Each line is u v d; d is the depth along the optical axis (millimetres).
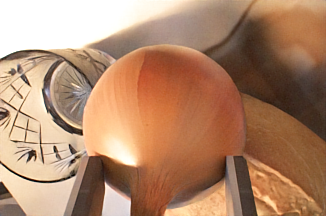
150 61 263
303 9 370
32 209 459
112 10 404
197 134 250
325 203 333
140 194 243
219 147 257
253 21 380
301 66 378
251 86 390
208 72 265
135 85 255
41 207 456
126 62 270
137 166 249
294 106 385
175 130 248
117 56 411
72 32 416
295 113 386
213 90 259
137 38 404
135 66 263
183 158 249
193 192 261
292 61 379
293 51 377
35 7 420
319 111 381
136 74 258
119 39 408
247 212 221
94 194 239
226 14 384
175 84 253
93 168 253
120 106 254
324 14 367
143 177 246
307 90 381
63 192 448
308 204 327
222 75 272
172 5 392
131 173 250
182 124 248
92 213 234
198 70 262
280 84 384
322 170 335
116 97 257
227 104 261
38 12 420
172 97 250
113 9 404
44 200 454
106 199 439
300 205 326
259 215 327
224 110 259
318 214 331
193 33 393
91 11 409
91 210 231
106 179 271
